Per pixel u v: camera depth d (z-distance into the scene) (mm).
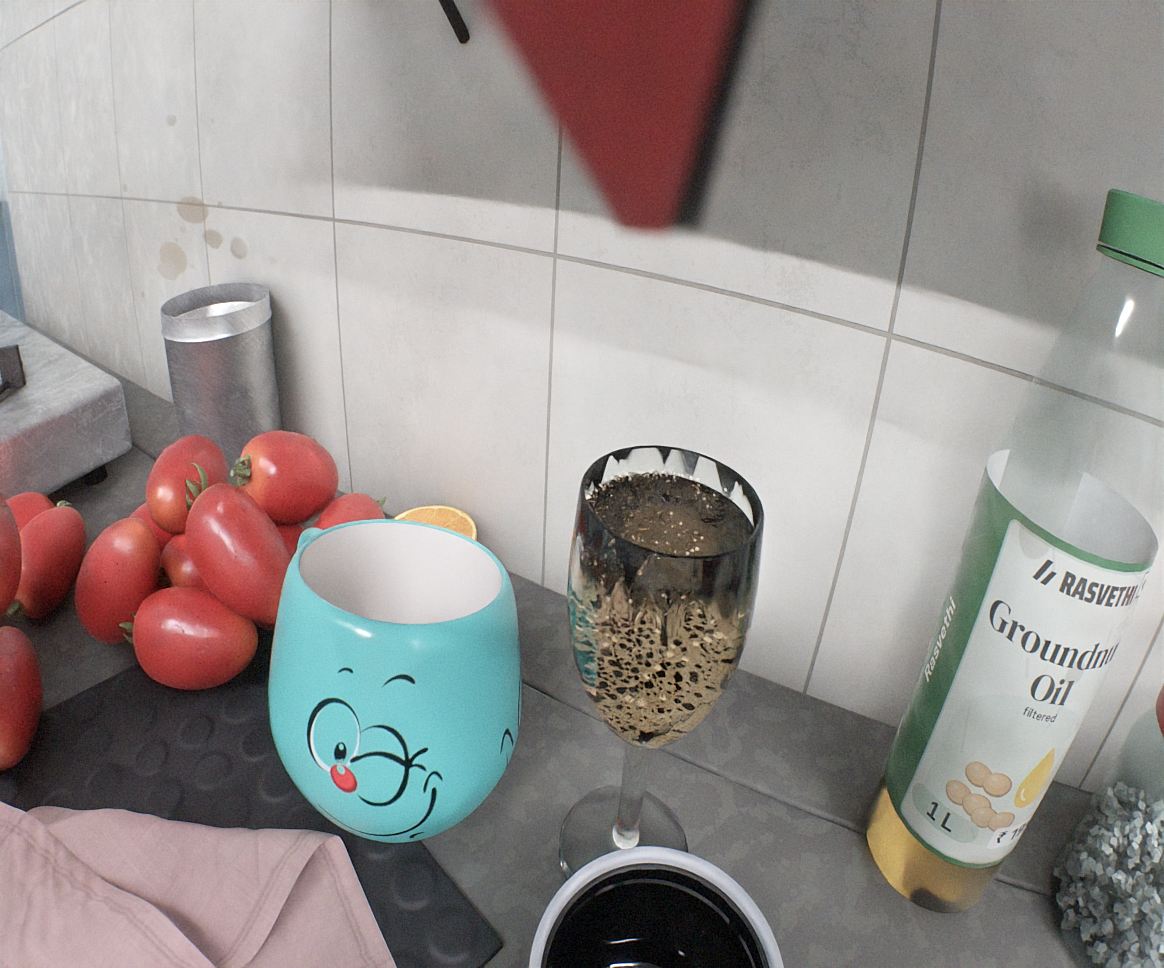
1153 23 190
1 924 171
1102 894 220
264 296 496
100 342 716
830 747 344
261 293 498
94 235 648
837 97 271
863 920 255
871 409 309
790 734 352
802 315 312
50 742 274
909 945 242
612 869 215
